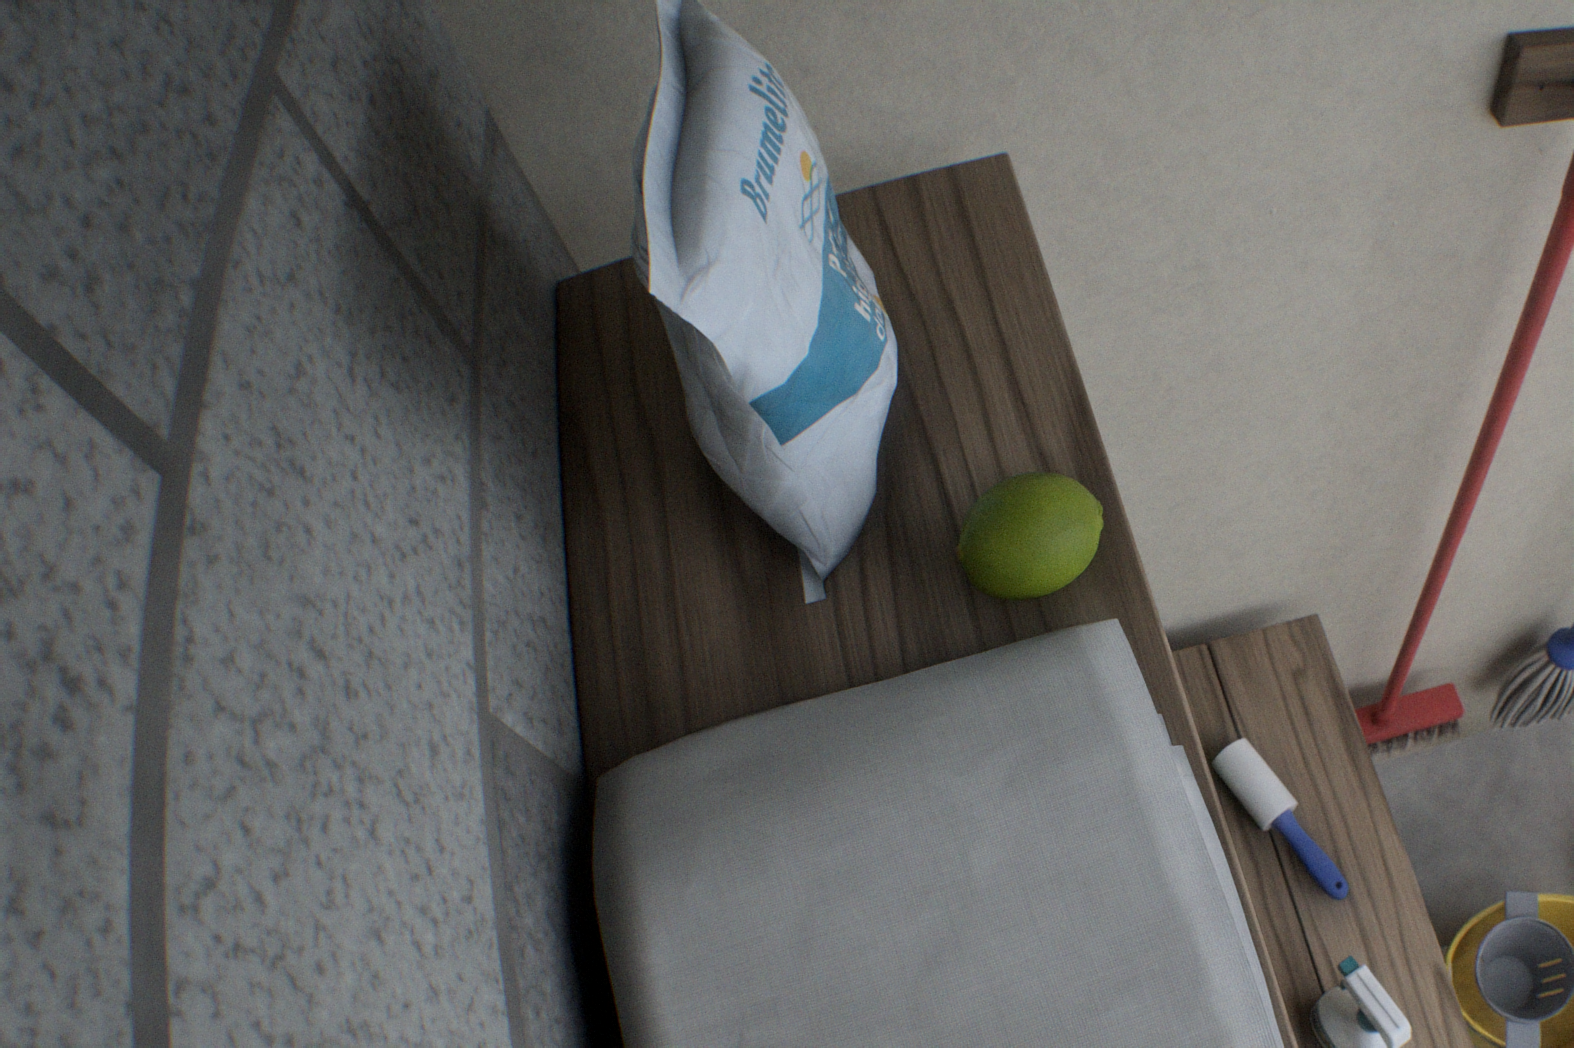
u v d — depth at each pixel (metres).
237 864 0.284
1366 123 0.845
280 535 0.338
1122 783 0.512
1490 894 2.310
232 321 0.321
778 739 0.541
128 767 0.244
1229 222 0.912
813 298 0.484
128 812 0.240
